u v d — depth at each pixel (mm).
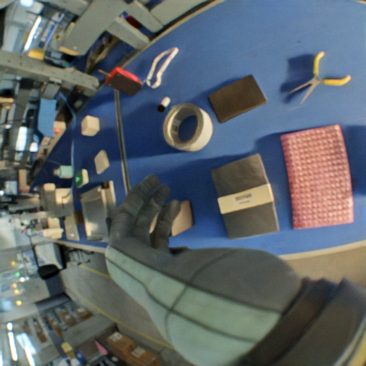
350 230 200
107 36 692
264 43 265
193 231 405
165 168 446
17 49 7269
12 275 5680
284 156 278
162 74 439
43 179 1306
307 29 196
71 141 833
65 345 1725
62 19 2209
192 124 393
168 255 82
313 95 228
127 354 1739
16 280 5106
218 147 359
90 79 656
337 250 215
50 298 3925
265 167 302
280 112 274
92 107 685
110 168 595
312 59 211
